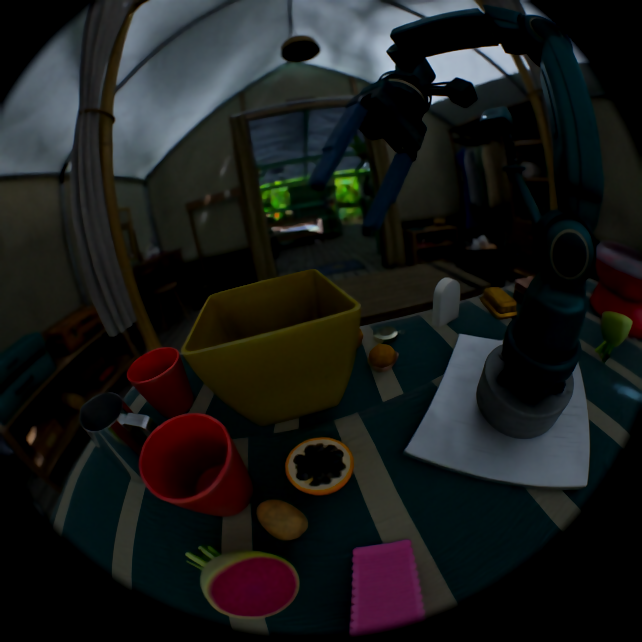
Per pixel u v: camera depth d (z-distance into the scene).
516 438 0.132
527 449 0.110
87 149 0.289
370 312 0.772
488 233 2.234
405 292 0.866
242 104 1.973
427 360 0.337
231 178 2.307
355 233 5.947
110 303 0.400
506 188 1.554
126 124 1.165
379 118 0.182
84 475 0.115
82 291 1.181
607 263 0.155
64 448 0.375
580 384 0.121
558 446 0.081
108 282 0.406
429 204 2.498
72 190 0.284
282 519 0.112
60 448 0.354
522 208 1.233
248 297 0.375
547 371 0.116
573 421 0.089
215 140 2.140
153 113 1.325
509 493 0.082
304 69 1.889
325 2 0.764
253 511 0.146
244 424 0.279
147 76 0.866
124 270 0.477
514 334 0.175
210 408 0.314
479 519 0.076
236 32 0.967
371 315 0.758
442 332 0.397
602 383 0.090
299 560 0.087
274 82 1.933
